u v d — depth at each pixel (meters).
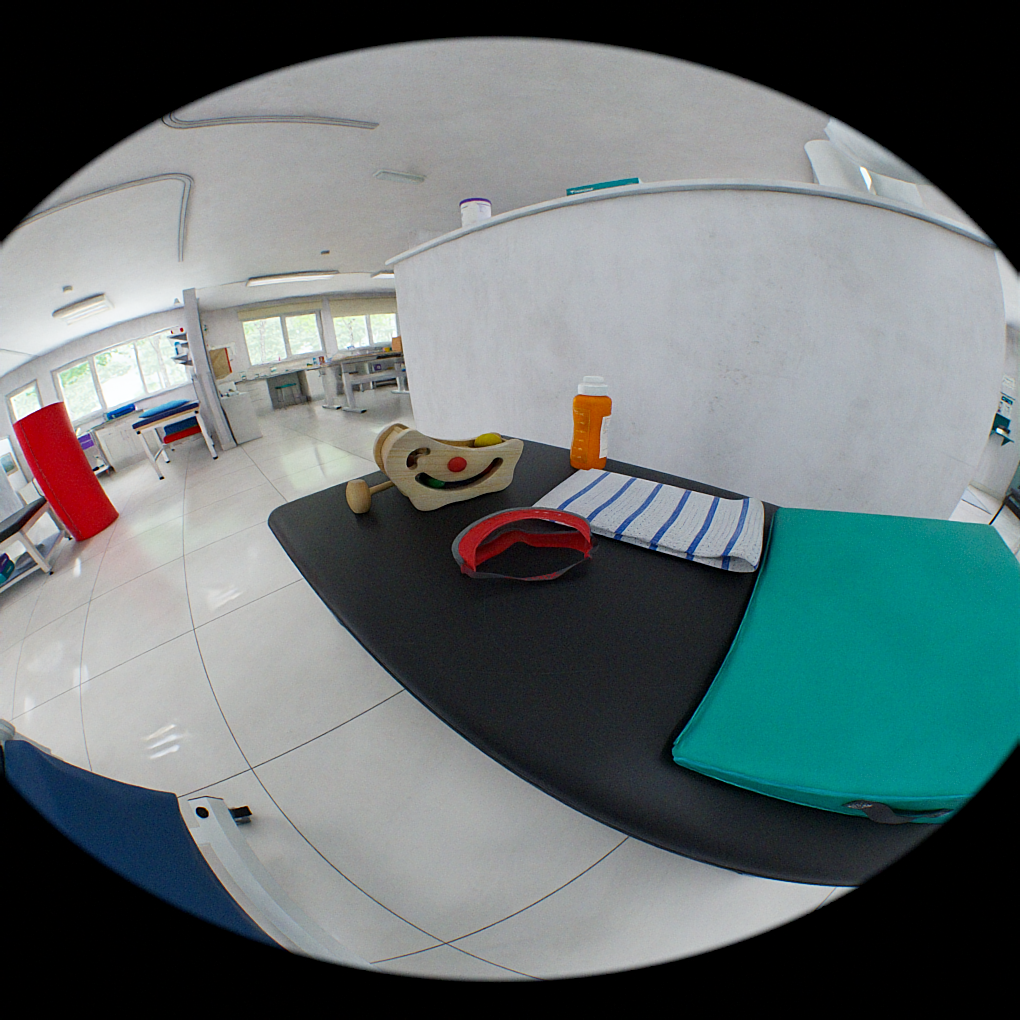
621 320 0.706
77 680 0.411
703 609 0.314
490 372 1.110
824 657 0.176
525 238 0.690
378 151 0.704
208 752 0.391
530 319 0.877
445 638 0.304
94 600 0.776
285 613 0.851
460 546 0.362
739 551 0.344
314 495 0.619
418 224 2.073
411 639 0.303
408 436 0.447
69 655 0.484
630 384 0.802
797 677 0.173
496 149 0.811
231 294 2.957
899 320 0.248
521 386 1.056
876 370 0.356
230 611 0.839
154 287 1.615
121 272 0.958
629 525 0.440
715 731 0.160
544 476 0.641
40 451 0.808
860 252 0.206
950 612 0.123
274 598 0.908
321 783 0.393
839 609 0.215
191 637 0.717
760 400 0.592
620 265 0.601
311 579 0.408
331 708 0.577
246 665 0.659
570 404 0.969
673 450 0.822
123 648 0.607
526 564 0.406
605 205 0.487
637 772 0.162
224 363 2.364
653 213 0.441
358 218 1.703
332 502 0.585
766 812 0.093
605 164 0.923
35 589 0.723
